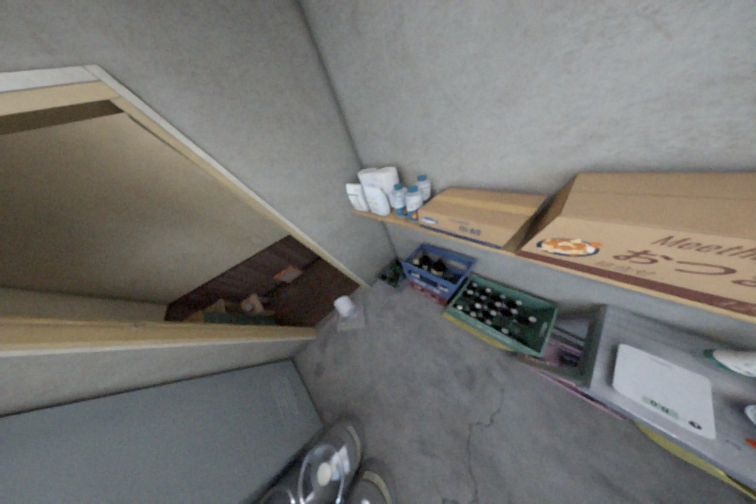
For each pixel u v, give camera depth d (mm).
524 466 790
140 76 342
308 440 924
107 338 532
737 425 406
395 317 1503
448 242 975
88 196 910
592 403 840
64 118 345
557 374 655
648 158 310
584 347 671
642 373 494
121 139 888
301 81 519
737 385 447
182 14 338
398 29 365
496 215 435
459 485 796
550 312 829
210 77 401
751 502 608
